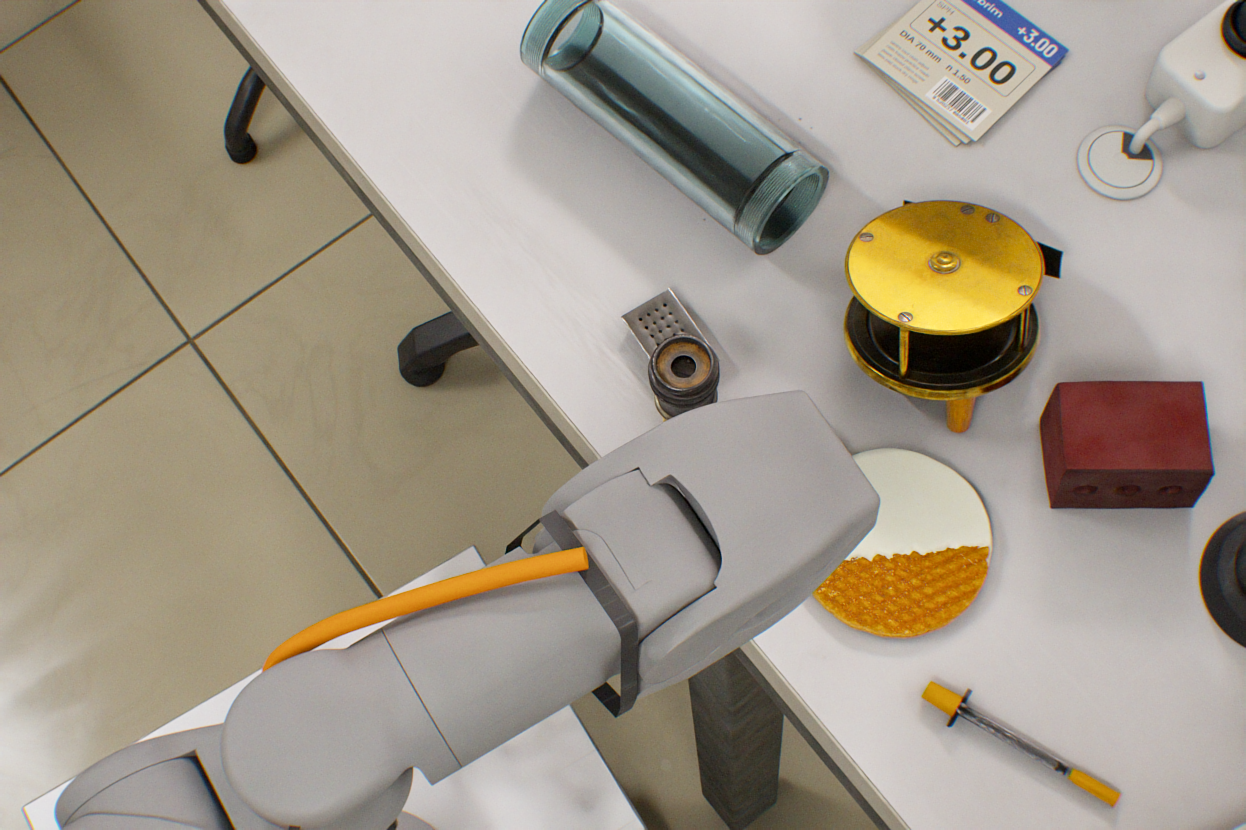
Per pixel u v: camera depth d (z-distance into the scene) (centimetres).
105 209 192.6
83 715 171.2
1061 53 102.7
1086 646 89.8
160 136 195.6
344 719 68.1
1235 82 97.0
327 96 105.6
